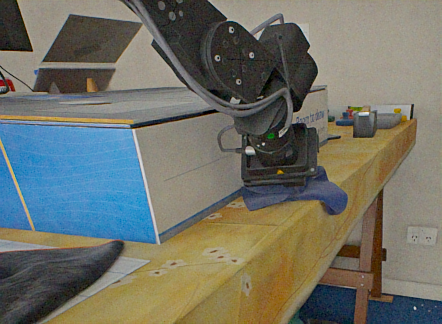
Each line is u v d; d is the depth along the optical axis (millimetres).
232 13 1639
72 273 392
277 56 468
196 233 529
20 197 529
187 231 536
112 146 455
